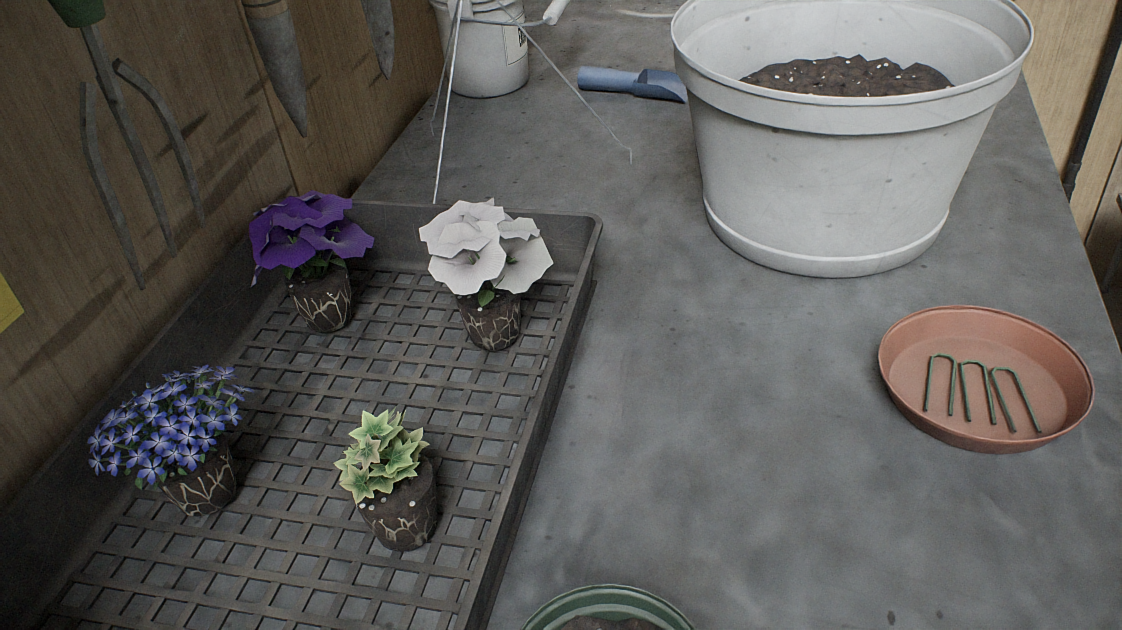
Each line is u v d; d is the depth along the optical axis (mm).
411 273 742
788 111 582
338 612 492
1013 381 587
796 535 509
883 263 679
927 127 576
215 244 697
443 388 628
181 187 652
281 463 584
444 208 710
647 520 526
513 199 824
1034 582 473
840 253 669
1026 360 601
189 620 499
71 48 541
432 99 1009
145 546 543
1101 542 488
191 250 669
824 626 463
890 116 567
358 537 535
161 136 626
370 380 643
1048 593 467
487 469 568
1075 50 1702
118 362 605
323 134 842
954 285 671
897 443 556
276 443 602
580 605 408
